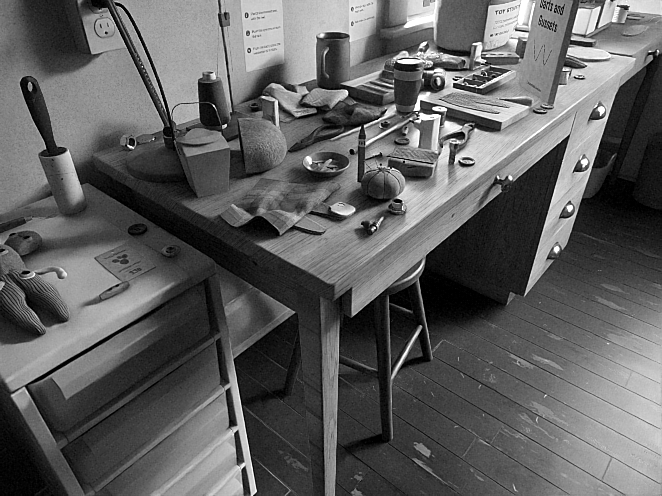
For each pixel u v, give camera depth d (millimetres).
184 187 816
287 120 1059
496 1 1414
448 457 1230
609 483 1175
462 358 1496
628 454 1236
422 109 1118
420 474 1194
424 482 1178
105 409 683
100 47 849
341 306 727
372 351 1520
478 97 1123
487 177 881
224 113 984
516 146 949
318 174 831
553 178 1377
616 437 1275
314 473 959
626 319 1634
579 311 1666
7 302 619
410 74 1042
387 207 761
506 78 1275
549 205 1419
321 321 699
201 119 987
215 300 767
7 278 647
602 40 1663
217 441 920
